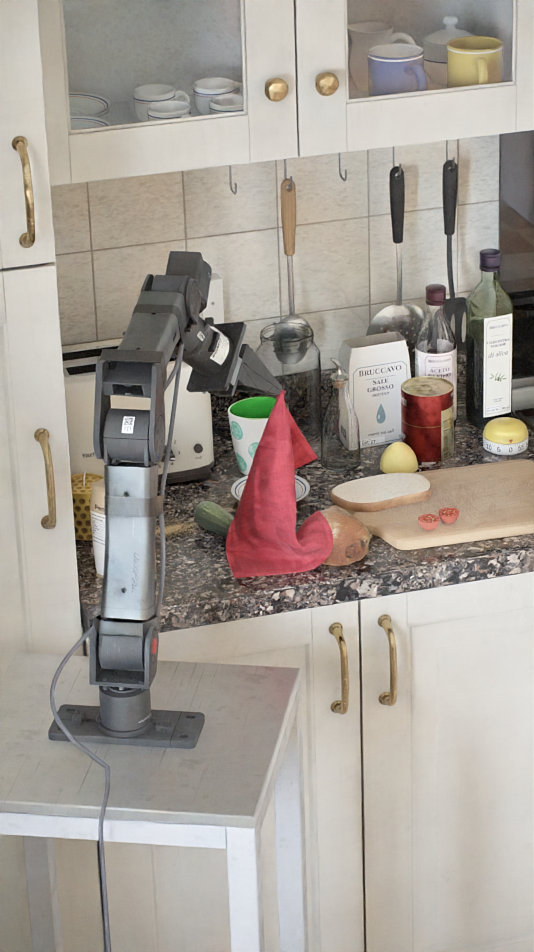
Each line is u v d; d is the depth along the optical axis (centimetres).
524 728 367.4
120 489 305.0
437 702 361.1
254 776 301.7
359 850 367.7
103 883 297.4
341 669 349.0
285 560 347.6
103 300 383.6
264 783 300.3
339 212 389.0
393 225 385.5
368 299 396.6
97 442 304.0
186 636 344.4
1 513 329.3
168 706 317.6
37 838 340.0
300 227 388.1
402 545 350.0
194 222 382.7
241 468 374.9
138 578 306.1
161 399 305.5
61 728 305.4
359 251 392.7
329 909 370.5
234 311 390.7
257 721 313.5
